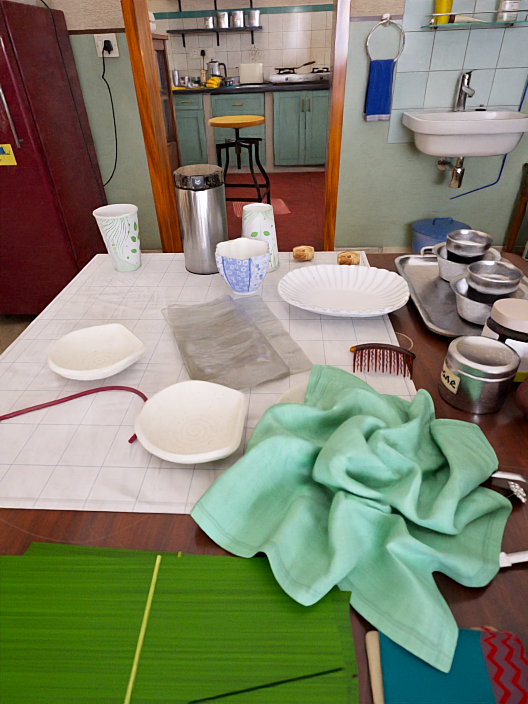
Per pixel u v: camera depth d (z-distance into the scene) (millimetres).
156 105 2256
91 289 770
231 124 2675
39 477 425
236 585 323
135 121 2194
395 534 320
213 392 481
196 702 268
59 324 671
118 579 330
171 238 2562
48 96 1781
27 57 1637
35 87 1690
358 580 331
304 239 3068
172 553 356
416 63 1982
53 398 524
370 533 348
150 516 386
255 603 312
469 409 477
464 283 657
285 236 3131
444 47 1942
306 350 589
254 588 321
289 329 635
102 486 413
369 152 2211
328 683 271
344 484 341
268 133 4587
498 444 441
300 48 4594
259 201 2910
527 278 712
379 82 1972
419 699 263
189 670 280
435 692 265
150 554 356
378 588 322
